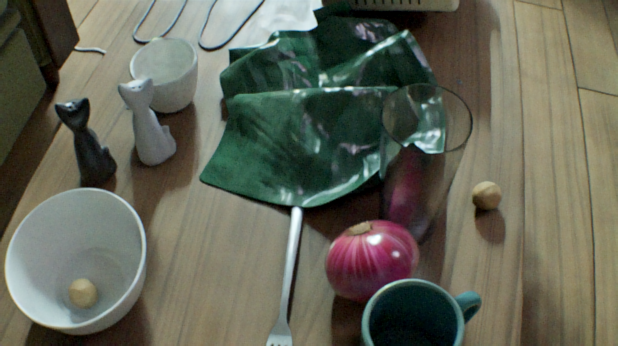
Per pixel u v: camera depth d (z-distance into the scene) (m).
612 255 1.017
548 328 0.940
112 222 0.568
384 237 0.500
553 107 1.257
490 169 0.633
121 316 0.499
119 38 0.794
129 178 0.642
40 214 0.542
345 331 0.527
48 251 0.557
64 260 0.567
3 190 1.163
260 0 0.830
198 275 0.567
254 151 0.636
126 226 0.559
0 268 0.572
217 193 0.626
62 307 0.536
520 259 0.563
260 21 0.799
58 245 0.564
